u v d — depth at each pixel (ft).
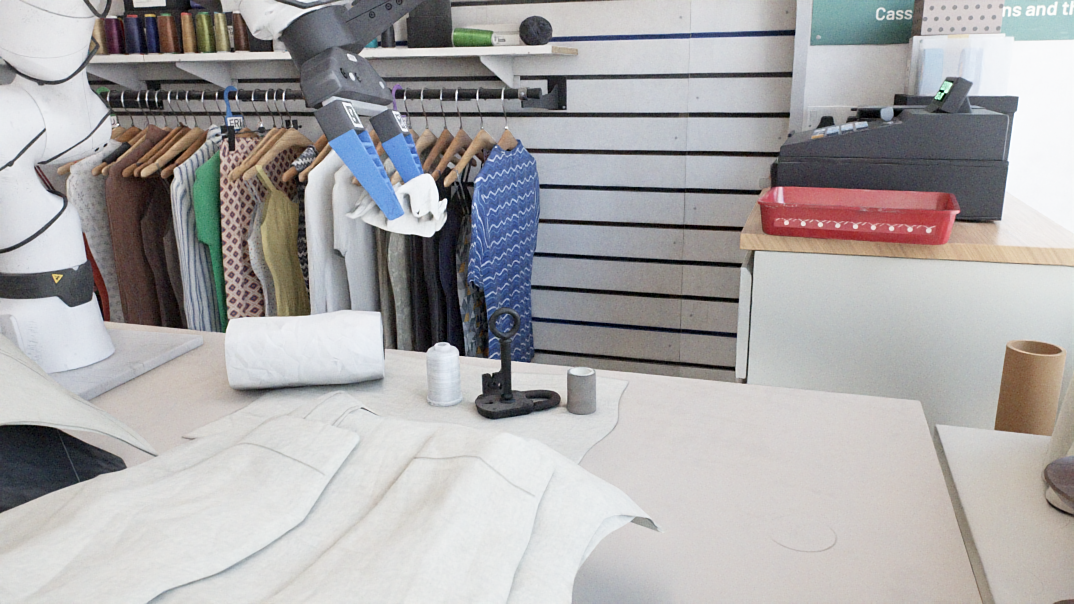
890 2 5.999
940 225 3.704
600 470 2.841
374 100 2.073
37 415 2.256
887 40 6.070
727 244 7.236
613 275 7.634
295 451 1.769
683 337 7.585
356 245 6.732
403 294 6.905
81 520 1.530
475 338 6.858
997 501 2.799
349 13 1.938
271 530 1.549
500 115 7.612
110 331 4.319
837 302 4.058
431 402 3.412
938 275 3.883
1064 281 3.727
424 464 1.688
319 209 6.591
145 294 7.507
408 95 6.785
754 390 3.546
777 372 4.243
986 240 3.862
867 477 2.771
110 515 1.535
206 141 7.227
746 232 4.126
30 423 2.222
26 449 2.380
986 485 2.908
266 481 1.690
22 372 2.400
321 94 1.799
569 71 7.261
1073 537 2.578
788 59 6.690
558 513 1.630
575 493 1.679
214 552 1.466
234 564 1.482
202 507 1.575
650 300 7.589
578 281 7.756
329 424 1.864
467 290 6.635
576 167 7.471
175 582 1.369
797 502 2.614
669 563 2.295
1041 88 5.862
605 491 1.755
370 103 2.077
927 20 5.474
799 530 2.453
